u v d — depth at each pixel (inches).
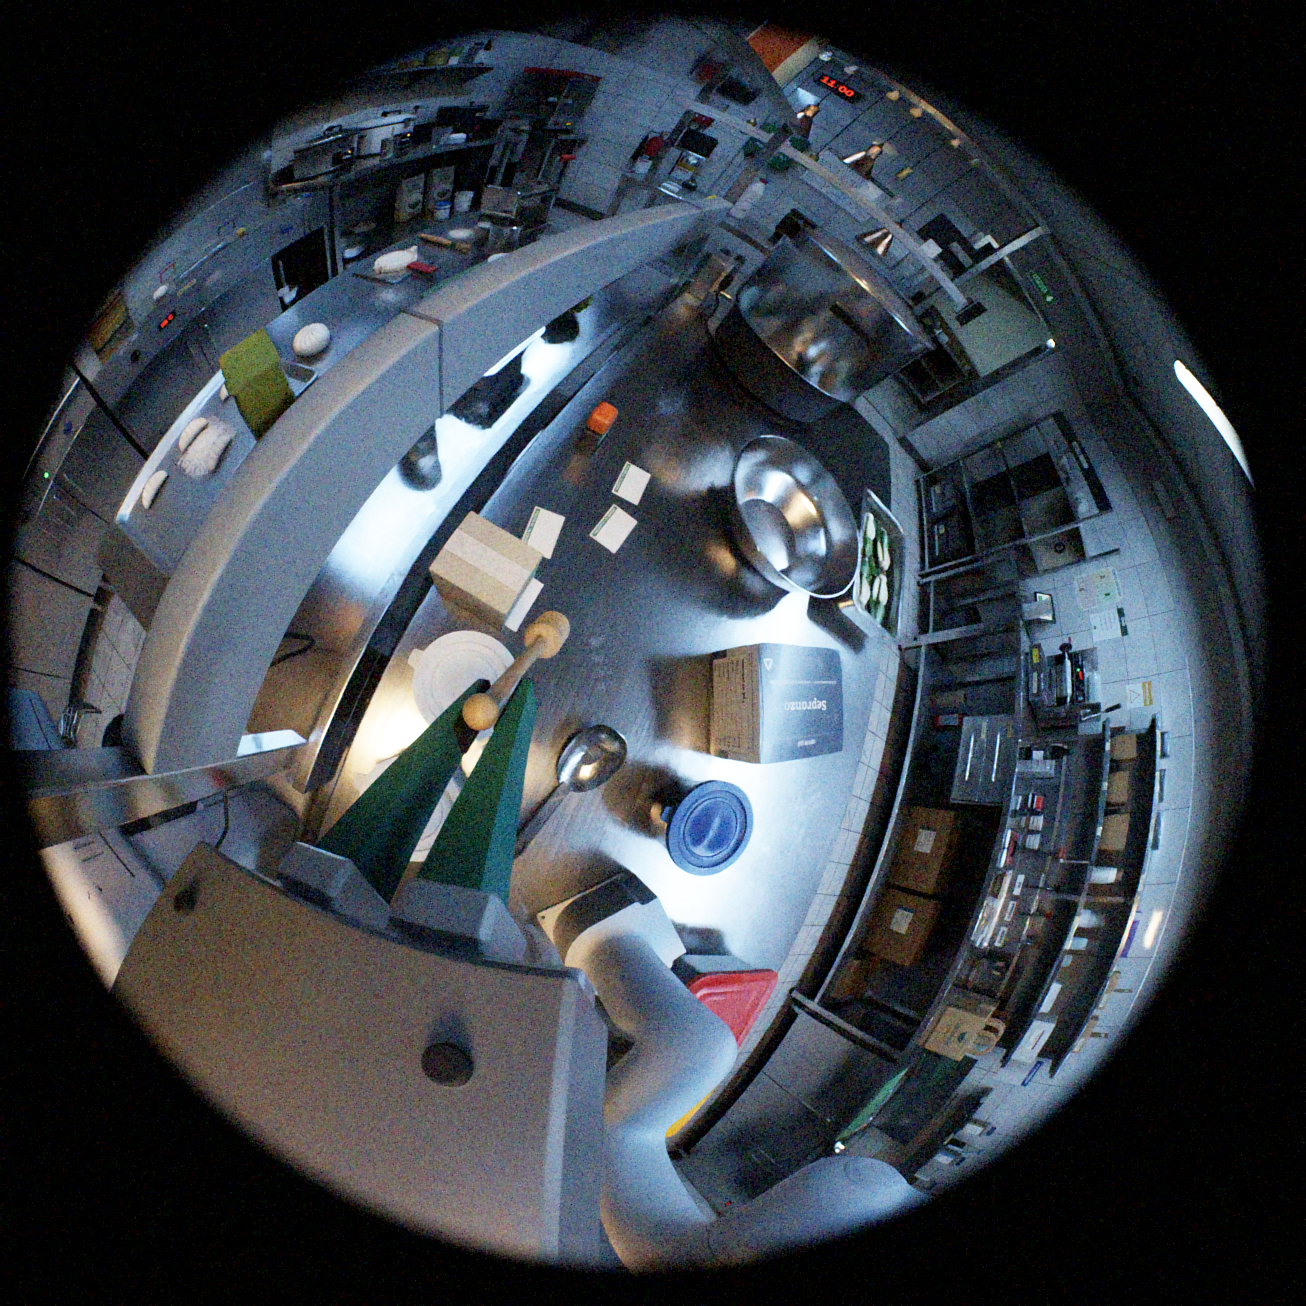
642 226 10.96
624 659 18.97
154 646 3.22
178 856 6.42
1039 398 61.41
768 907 20.05
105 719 16.60
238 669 5.73
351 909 2.00
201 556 3.95
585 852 16.57
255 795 16.66
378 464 8.35
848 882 68.79
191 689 4.07
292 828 18.02
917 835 62.98
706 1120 43.11
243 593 5.17
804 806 22.22
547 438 19.22
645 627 19.70
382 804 2.96
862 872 71.07
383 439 7.84
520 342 11.42
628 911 13.94
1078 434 54.50
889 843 63.77
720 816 16.45
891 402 125.24
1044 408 62.67
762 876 20.20
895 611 26.37
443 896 2.06
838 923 66.30
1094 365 33.11
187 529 10.66
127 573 7.92
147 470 8.18
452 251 19.66
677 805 15.77
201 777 4.72
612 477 20.41
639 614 19.69
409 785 3.32
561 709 17.35
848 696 25.35
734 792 16.81
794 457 23.06
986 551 76.26
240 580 4.93
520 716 4.54
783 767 21.93
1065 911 28.45
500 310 8.46
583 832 16.72
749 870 19.90
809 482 24.22
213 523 4.10
